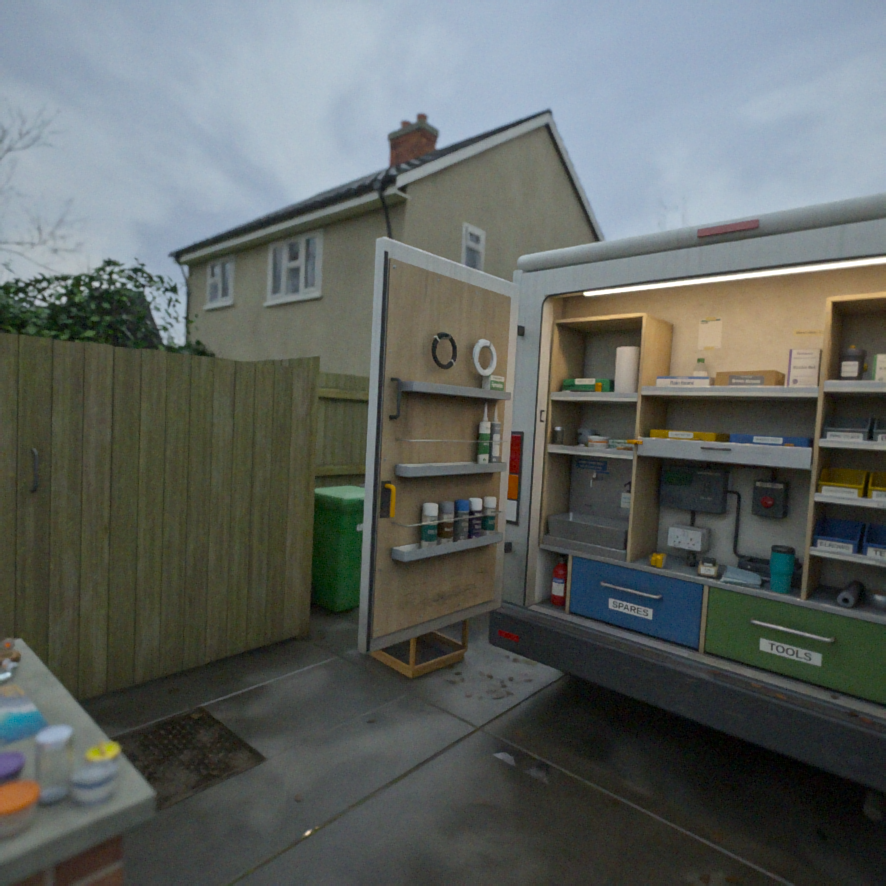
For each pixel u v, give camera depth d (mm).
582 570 2705
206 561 3058
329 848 1912
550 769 2395
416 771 2350
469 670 3319
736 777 2423
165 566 2897
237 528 3181
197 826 1981
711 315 2626
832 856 1995
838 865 1955
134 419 2733
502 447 2659
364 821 2047
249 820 2023
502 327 2590
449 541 2319
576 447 2723
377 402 2079
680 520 2723
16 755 977
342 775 2301
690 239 2291
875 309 2145
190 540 2983
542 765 2420
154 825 1976
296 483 3449
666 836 2051
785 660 2149
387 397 2106
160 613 2897
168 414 2852
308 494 3602
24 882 864
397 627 2235
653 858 1943
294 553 3476
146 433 2779
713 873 1891
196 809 2064
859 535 2051
